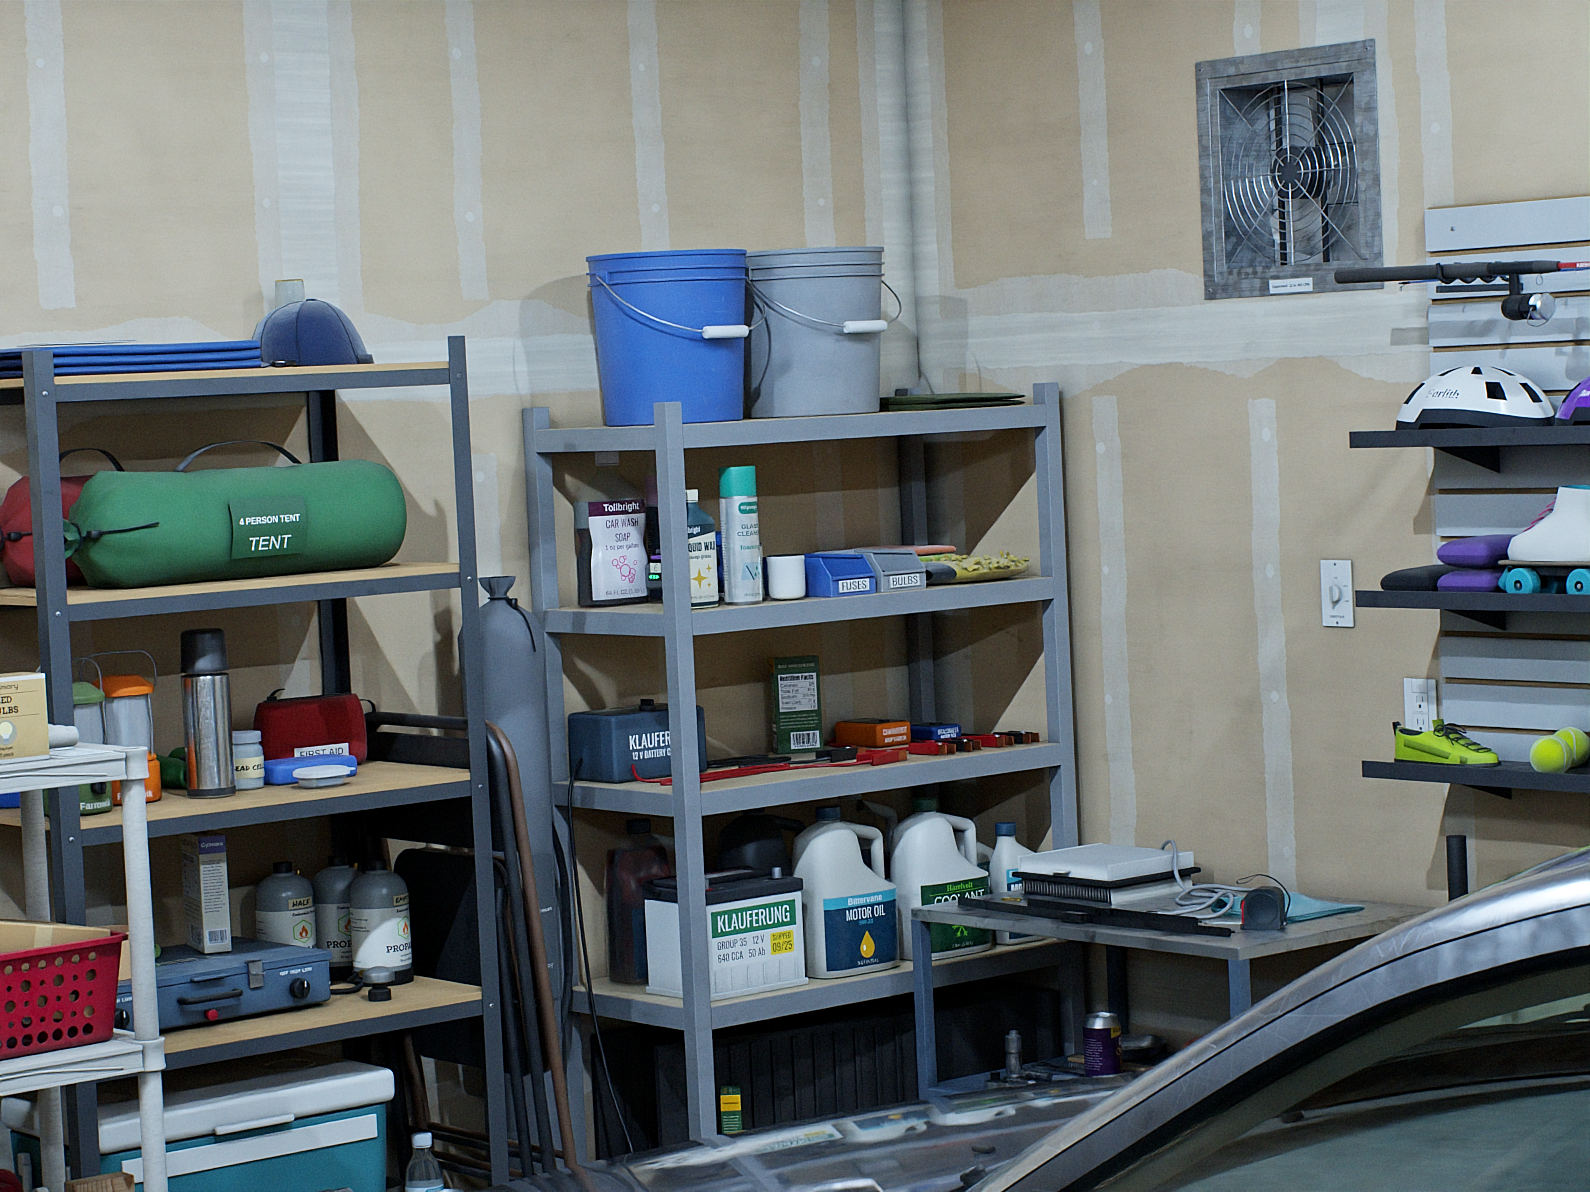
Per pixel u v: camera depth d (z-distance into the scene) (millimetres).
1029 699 7039
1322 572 6430
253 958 5940
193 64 6184
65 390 5559
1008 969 6812
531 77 6621
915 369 7211
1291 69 6407
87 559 5705
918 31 7142
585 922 6726
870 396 6703
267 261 6281
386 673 6446
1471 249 6119
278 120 6290
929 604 6675
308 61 6326
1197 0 6567
